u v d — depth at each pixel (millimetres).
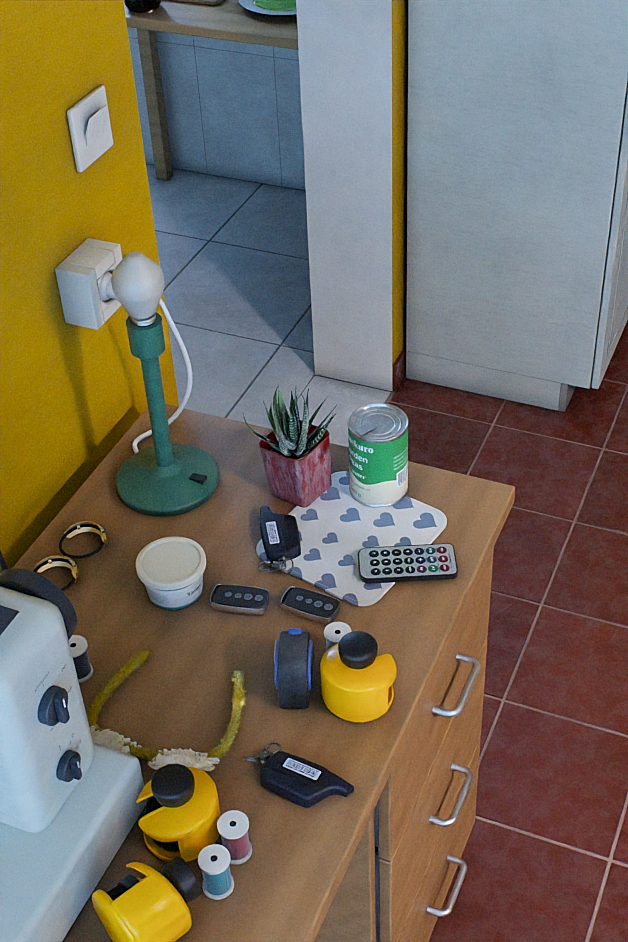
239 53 3621
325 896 1200
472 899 2031
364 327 2966
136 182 1713
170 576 1460
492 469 2822
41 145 1491
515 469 2820
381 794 1438
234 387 3087
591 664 2389
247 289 3418
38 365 1592
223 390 3079
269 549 1532
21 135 1451
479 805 2164
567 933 1981
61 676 1125
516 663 2399
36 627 1082
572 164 2577
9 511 1607
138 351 1503
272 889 1207
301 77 2628
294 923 1180
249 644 1442
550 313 2815
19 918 1110
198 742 1341
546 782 2194
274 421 1555
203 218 3717
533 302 2815
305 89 2641
